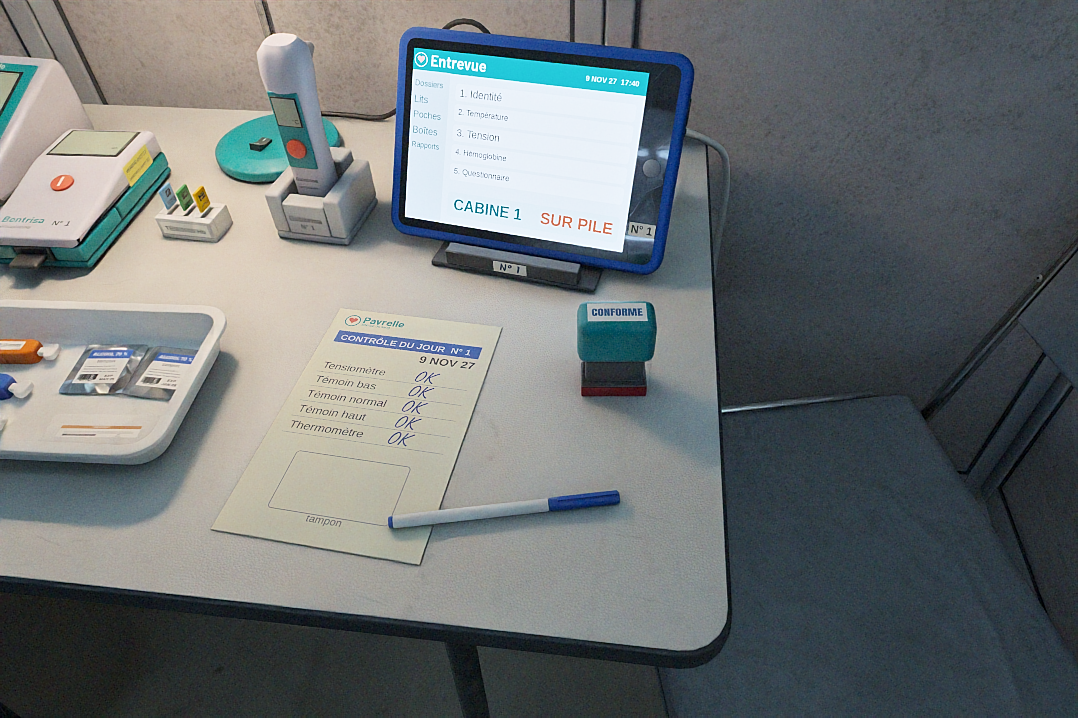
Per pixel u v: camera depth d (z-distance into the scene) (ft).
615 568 1.461
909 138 2.820
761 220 3.159
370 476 1.627
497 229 2.110
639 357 1.664
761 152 2.937
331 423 1.737
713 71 2.731
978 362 2.792
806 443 2.813
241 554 1.504
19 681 3.769
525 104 1.989
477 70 1.998
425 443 1.687
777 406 3.070
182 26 2.867
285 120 2.029
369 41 2.815
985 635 2.279
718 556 1.473
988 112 2.713
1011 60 2.576
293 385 1.832
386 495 1.590
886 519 2.573
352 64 2.889
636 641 1.357
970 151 2.827
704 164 2.505
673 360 1.859
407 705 3.634
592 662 3.758
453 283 2.095
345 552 1.498
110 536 1.542
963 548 2.487
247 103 3.070
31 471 1.667
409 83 2.062
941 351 3.554
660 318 1.970
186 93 3.072
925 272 3.244
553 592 1.429
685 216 2.295
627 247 2.023
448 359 1.875
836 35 2.588
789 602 2.369
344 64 2.893
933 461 2.740
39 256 2.124
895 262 3.226
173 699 3.685
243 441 1.711
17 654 3.868
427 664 3.773
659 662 1.369
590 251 2.055
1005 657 2.230
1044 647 2.249
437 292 2.069
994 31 2.516
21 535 1.550
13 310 1.918
